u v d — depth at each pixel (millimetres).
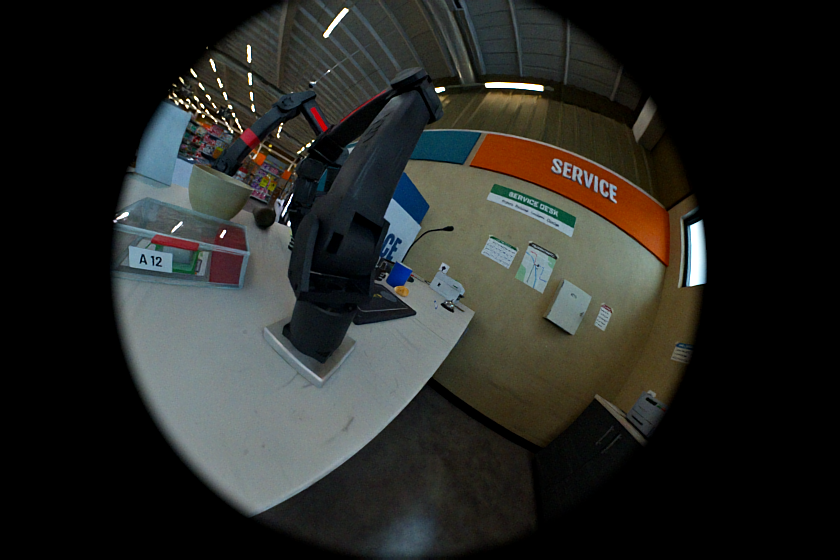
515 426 751
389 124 111
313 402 82
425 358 241
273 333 104
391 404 121
